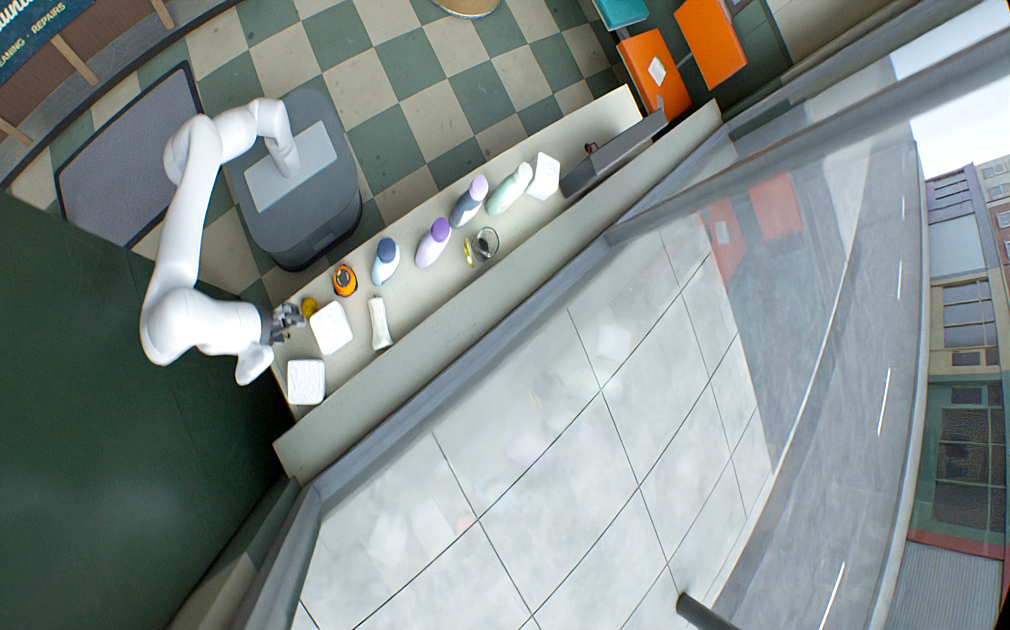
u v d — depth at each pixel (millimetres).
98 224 1064
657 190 1262
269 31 1423
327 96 1505
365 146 1551
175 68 1241
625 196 1253
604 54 2140
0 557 133
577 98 2008
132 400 448
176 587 369
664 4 1757
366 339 958
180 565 400
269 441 1004
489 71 1815
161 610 319
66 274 360
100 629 215
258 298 1332
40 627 146
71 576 209
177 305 365
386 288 990
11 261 246
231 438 769
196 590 405
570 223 1152
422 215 1046
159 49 1197
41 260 307
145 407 478
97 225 1062
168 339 360
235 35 1360
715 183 712
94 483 300
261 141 1123
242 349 522
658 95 1642
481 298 1020
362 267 972
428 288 1032
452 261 1065
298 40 1473
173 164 482
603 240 1141
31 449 215
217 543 522
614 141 1044
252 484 770
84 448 303
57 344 307
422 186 1628
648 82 1626
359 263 970
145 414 471
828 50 980
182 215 430
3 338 211
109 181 1094
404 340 934
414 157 1627
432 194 1641
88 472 296
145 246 1158
